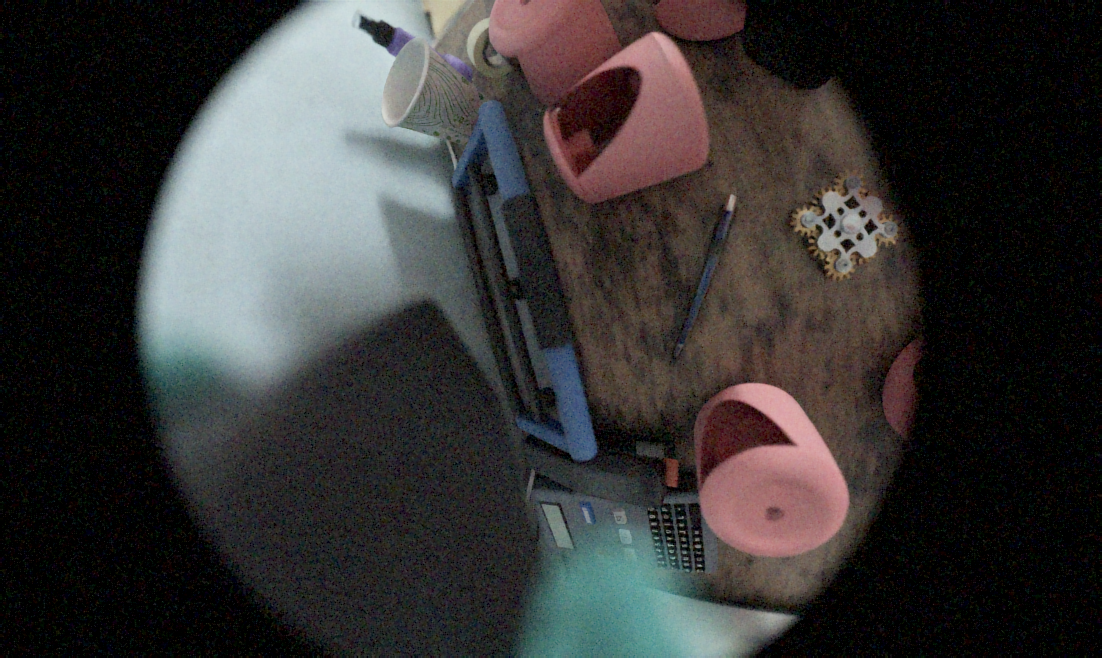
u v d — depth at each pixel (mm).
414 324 57
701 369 173
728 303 154
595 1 97
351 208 189
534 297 152
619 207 185
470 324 290
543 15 96
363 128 200
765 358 144
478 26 158
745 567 163
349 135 188
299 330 147
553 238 225
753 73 105
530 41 109
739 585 167
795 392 133
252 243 125
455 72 160
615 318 207
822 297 116
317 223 164
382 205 215
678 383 185
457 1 238
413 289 235
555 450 212
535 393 205
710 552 157
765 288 137
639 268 187
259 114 122
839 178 91
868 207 81
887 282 89
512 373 240
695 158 109
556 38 107
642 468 162
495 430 71
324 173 169
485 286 232
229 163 109
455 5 242
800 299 124
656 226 172
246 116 114
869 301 97
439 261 266
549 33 104
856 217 86
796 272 123
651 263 181
